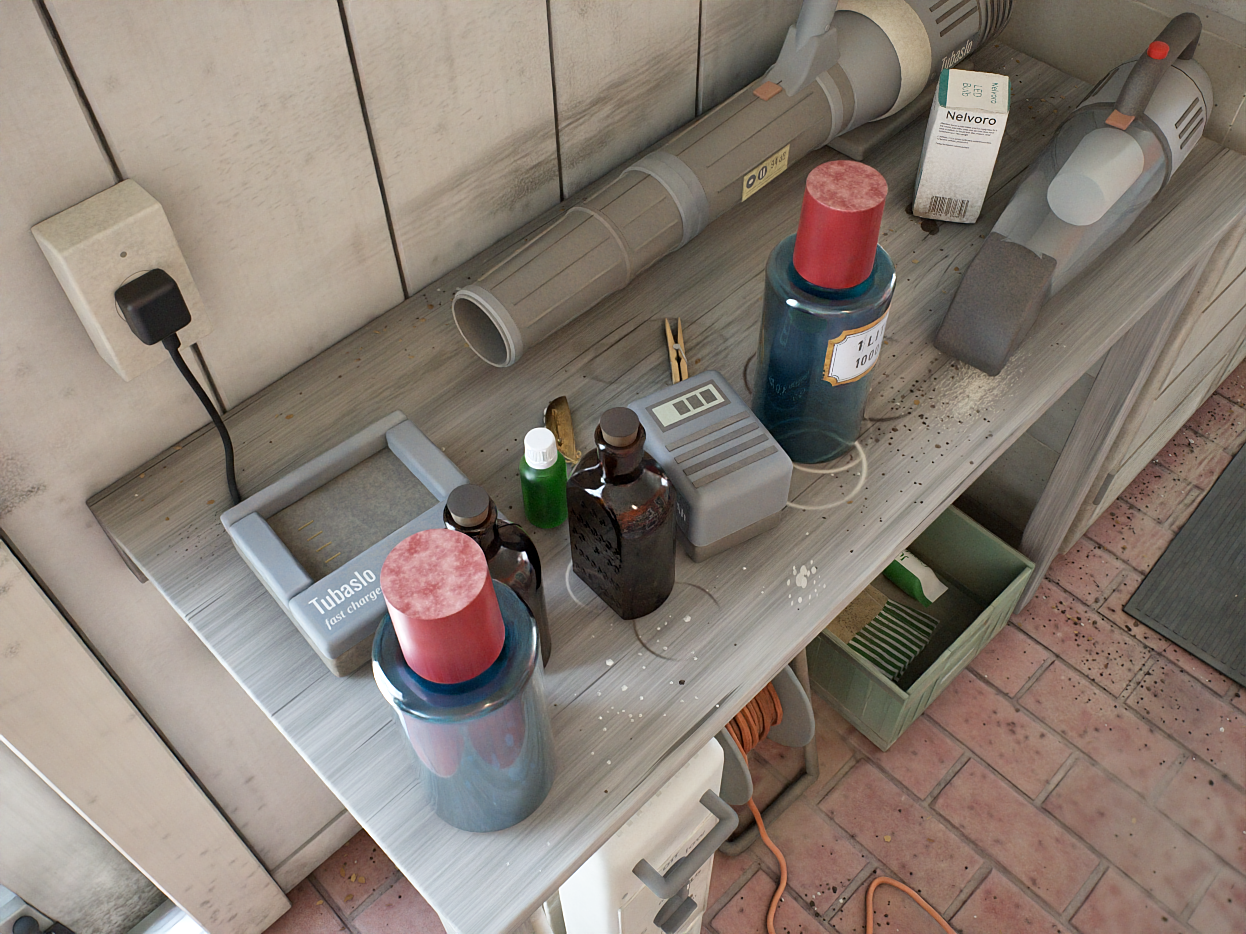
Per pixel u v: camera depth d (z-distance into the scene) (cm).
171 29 69.3
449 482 79.7
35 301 73.1
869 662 161.7
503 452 87.7
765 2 111.8
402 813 70.2
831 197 70.1
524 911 66.8
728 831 91.7
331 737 73.3
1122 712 160.6
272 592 77.3
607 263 88.1
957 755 156.8
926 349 94.1
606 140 106.1
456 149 92.6
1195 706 161.0
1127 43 115.8
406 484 82.1
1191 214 104.4
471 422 89.6
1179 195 106.1
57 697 91.7
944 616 168.8
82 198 71.4
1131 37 115.1
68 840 122.4
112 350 74.7
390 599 52.9
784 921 143.3
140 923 143.1
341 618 73.0
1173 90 98.8
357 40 79.6
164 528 83.5
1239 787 153.9
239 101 75.5
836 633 164.7
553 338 95.2
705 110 114.9
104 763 100.8
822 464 86.8
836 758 156.5
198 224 78.7
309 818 139.7
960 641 148.9
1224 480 184.9
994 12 110.2
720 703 74.7
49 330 75.0
